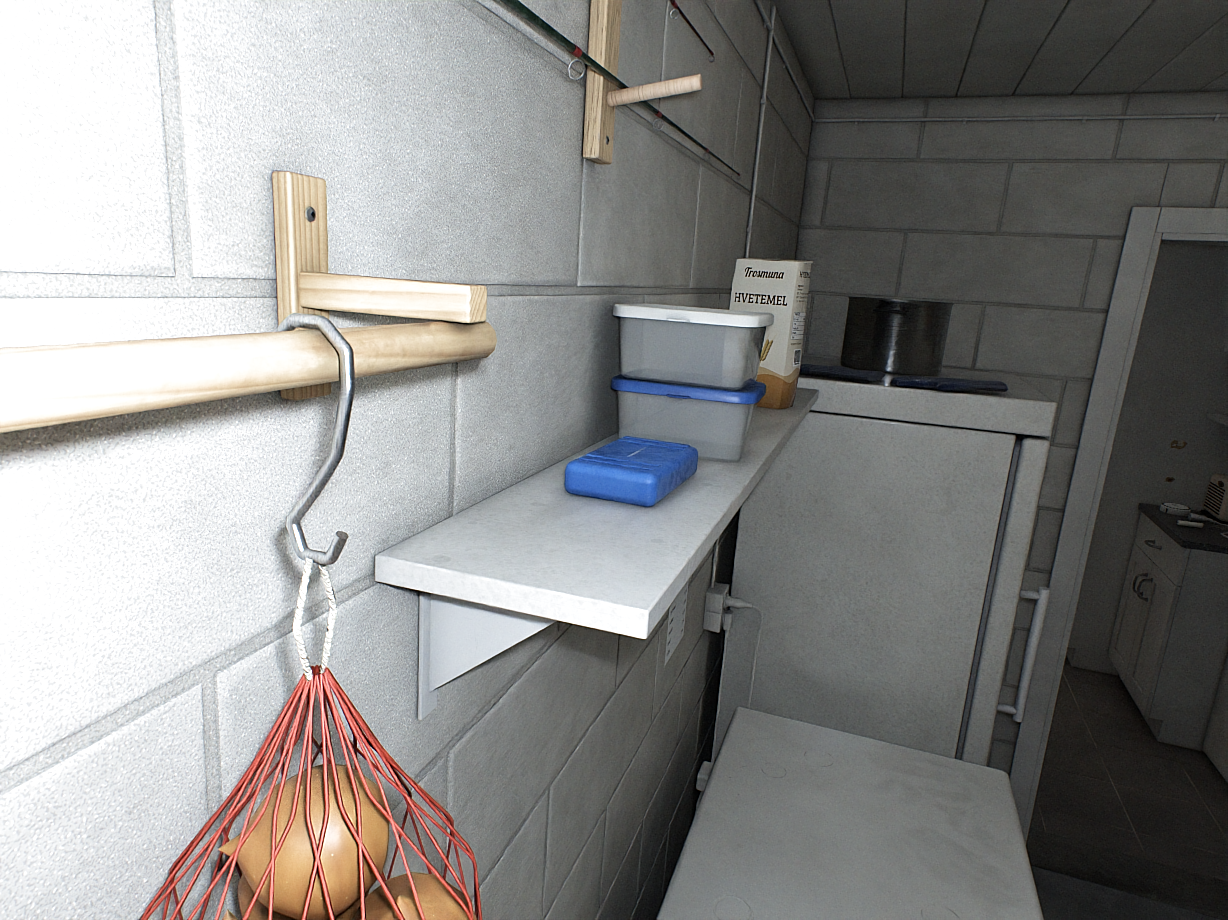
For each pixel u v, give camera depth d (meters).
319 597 0.502
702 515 0.692
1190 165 2.163
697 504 0.725
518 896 0.929
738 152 1.501
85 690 0.358
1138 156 2.196
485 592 0.525
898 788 1.587
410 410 0.569
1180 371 3.700
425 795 0.398
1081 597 4.034
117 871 0.389
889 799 1.551
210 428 0.402
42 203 0.311
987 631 1.762
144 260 0.355
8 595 0.320
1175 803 3.054
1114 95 2.186
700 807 1.490
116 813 0.383
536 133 0.697
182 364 0.247
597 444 0.949
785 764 1.637
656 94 0.775
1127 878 2.633
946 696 1.819
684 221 1.205
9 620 0.322
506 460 0.731
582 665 1.036
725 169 1.417
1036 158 2.274
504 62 0.628
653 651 1.418
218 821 0.452
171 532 0.388
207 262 0.386
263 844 0.342
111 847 0.384
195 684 0.420
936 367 1.999
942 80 2.138
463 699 0.718
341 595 0.529
